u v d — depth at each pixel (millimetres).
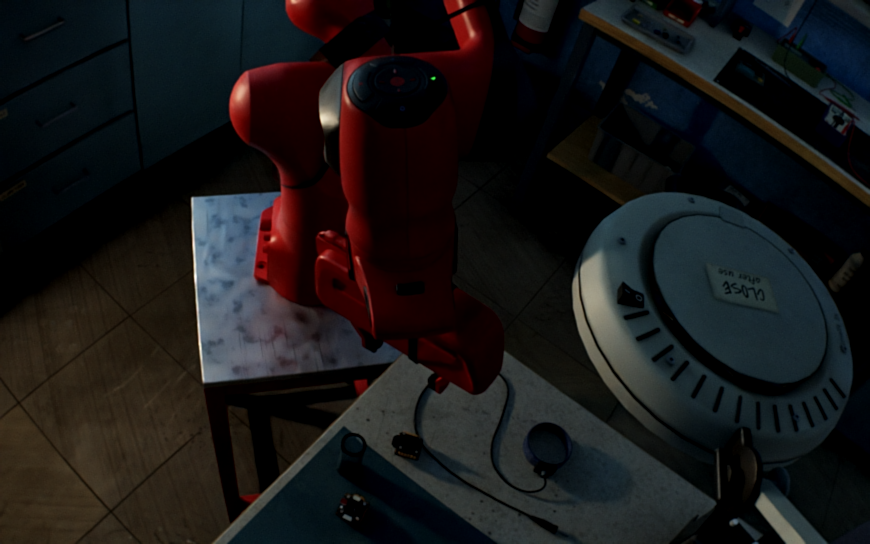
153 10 1538
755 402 340
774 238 445
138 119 1745
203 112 1979
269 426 1591
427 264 505
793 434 336
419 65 442
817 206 2223
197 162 2109
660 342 353
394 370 866
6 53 1219
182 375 1617
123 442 1460
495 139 528
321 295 644
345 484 747
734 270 395
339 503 731
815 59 1765
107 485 1382
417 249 491
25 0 1178
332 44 749
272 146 769
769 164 2260
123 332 1648
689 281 380
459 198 2279
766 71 1732
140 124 1765
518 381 899
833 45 1860
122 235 1847
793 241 2112
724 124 2286
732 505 308
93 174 1714
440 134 432
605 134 2206
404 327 485
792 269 417
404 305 490
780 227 2144
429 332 493
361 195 458
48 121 1423
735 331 363
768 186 2311
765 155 2250
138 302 1719
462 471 795
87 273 1732
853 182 1459
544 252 2207
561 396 899
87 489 1361
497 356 571
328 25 743
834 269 2311
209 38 1791
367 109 418
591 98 2571
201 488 1444
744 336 362
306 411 1643
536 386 901
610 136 2199
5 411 1411
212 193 2036
